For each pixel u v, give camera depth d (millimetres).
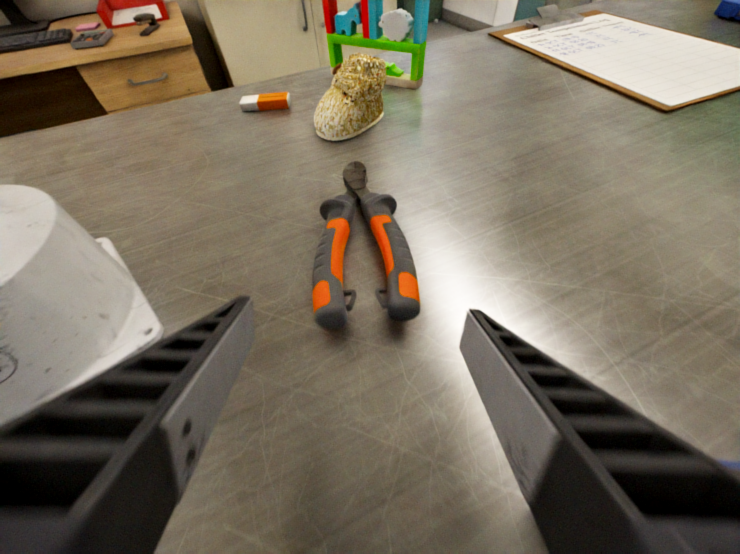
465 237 254
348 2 1540
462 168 313
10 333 155
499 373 92
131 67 1251
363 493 152
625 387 176
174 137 385
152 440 60
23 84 1527
